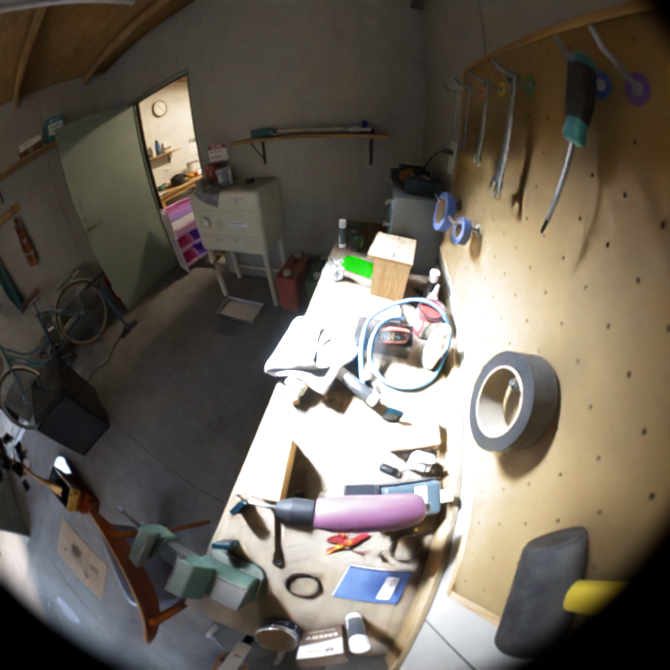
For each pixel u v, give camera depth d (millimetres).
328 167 1399
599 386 59
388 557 165
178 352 1523
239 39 886
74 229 1386
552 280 165
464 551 88
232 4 670
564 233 142
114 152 1323
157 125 2113
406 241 689
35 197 807
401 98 986
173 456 887
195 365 1440
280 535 224
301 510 171
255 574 134
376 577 126
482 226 383
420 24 616
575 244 124
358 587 110
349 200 1508
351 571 146
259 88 1131
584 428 57
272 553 187
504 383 195
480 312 362
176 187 2408
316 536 224
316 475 335
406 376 501
